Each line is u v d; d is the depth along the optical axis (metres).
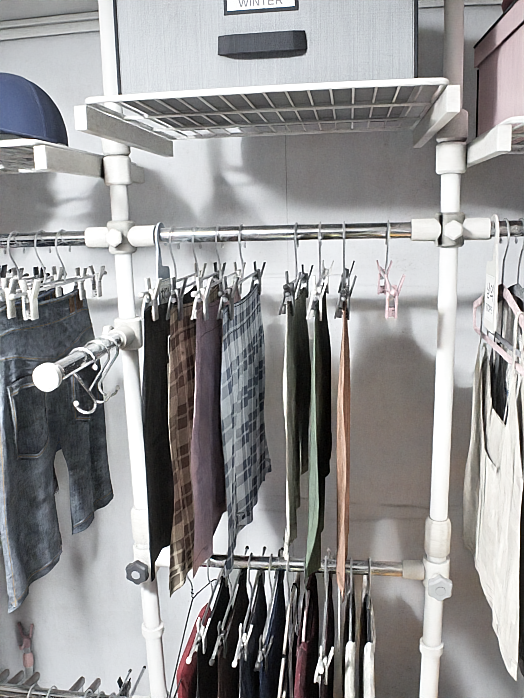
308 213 1.360
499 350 0.942
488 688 1.555
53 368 0.742
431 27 1.244
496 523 0.966
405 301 1.372
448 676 1.563
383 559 1.515
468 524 1.176
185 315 0.905
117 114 0.863
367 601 1.115
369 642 1.016
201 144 1.359
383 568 1.051
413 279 1.360
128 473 1.559
